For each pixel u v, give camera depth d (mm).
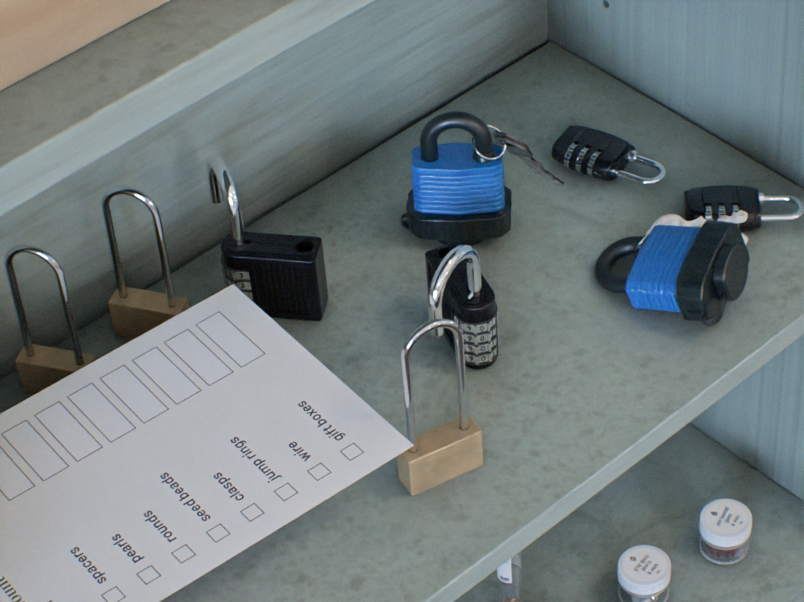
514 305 1129
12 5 687
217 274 1162
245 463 997
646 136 1225
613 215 1176
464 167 1131
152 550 961
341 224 1185
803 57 1130
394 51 1209
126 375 1044
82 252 1116
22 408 1031
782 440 1326
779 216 1153
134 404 1029
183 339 1060
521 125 1239
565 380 1087
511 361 1099
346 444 1001
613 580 1305
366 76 1203
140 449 1007
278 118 1170
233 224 1100
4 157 677
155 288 1156
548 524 1031
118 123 699
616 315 1119
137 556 959
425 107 1253
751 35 1154
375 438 1003
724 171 1198
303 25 737
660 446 1383
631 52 1245
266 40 728
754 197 1157
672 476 1364
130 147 1102
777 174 1193
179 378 1040
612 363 1093
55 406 1031
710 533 1291
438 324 979
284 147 1185
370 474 1048
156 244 1152
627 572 1273
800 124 1160
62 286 1046
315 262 1102
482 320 1072
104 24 718
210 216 1171
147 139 1108
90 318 1145
